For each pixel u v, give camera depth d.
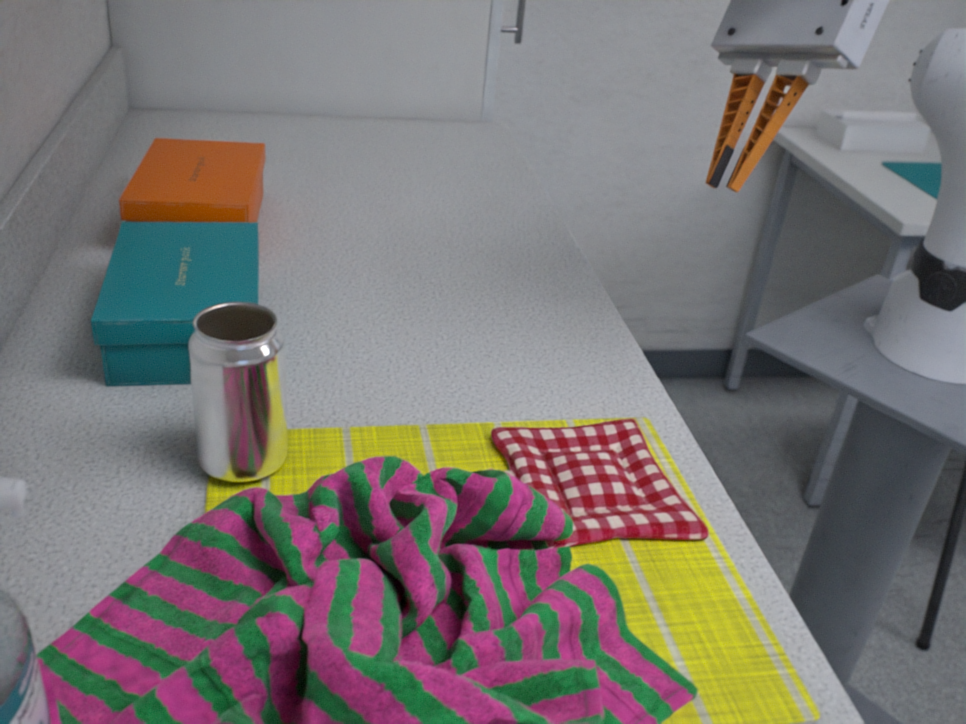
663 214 2.367
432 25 1.426
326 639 0.472
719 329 2.583
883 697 1.720
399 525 0.602
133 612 0.568
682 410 2.497
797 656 0.590
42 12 1.009
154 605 0.573
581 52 2.116
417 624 0.551
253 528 0.623
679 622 0.603
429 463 0.724
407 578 0.556
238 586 0.582
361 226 1.109
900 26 2.204
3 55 0.877
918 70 1.044
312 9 1.387
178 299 0.782
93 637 0.549
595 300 0.995
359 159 1.308
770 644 0.594
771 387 2.640
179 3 1.354
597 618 0.567
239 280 0.821
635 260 2.425
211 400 0.638
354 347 0.868
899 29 2.207
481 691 0.453
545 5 2.049
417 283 0.993
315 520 0.586
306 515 0.642
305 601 0.525
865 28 0.651
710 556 0.660
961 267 1.079
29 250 0.895
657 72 2.169
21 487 0.390
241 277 0.826
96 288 0.922
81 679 0.523
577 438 0.754
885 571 1.305
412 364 0.851
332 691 0.459
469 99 1.495
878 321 1.209
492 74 1.482
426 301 0.959
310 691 0.465
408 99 1.480
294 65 1.425
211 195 0.981
